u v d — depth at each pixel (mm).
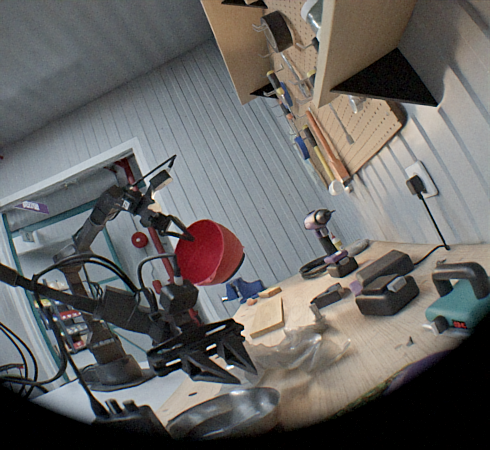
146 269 3807
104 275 3651
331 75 461
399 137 628
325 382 272
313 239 1942
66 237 4196
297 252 1925
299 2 807
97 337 689
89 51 2341
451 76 385
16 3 1758
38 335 1899
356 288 589
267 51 1560
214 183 2282
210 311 1832
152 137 2545
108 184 4480
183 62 2790
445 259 456
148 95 2720
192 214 2201
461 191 445
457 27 336
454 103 406
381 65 502
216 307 1844
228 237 620
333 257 914
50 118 2752
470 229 425
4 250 2314
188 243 702
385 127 640
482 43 299
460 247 457
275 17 972
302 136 1635
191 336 363
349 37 388
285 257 1927
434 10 376
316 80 490
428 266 492
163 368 309
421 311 326
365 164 940
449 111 425
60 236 4221
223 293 1887
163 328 386
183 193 2287
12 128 2625
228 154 2357
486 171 360
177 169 2386
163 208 2263
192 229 702
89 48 2318
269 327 662
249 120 2443
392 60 501
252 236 2042
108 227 4182
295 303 850
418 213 663
